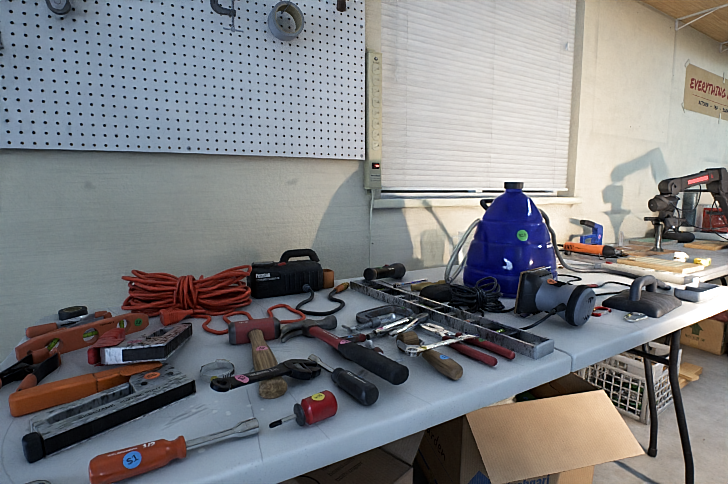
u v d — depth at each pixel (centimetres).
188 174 111.2
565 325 84.4
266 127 118.0
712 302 100.4
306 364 62.2
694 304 98.8
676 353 120.8
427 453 135.7
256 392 56.7
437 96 155.6
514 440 102.4
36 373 57.7
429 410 53.1
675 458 144.9
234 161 117.0
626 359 172.6
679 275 120.9
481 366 65.0
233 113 112.8
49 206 96.1
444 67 156.1
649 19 217.6
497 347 69.0
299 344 74.6
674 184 167.5
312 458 44.9
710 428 162.8
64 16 90.7
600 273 137.3
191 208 112.8
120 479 38.0
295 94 121.0
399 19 143.6
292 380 60.4
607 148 211.1
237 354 69.9
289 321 84.4
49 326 77.7
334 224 135.9
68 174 97.3
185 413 51.0
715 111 274.4
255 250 123.5
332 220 135.3
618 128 214.2
